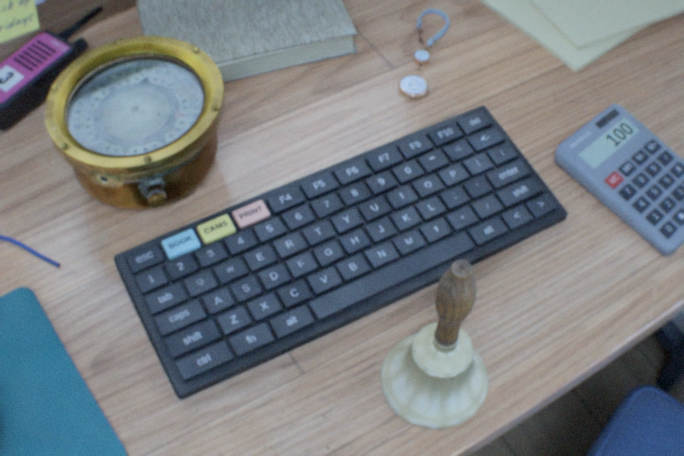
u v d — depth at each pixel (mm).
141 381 645
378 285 680
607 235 732
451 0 912
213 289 675
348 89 827
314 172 741
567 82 842
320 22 846
